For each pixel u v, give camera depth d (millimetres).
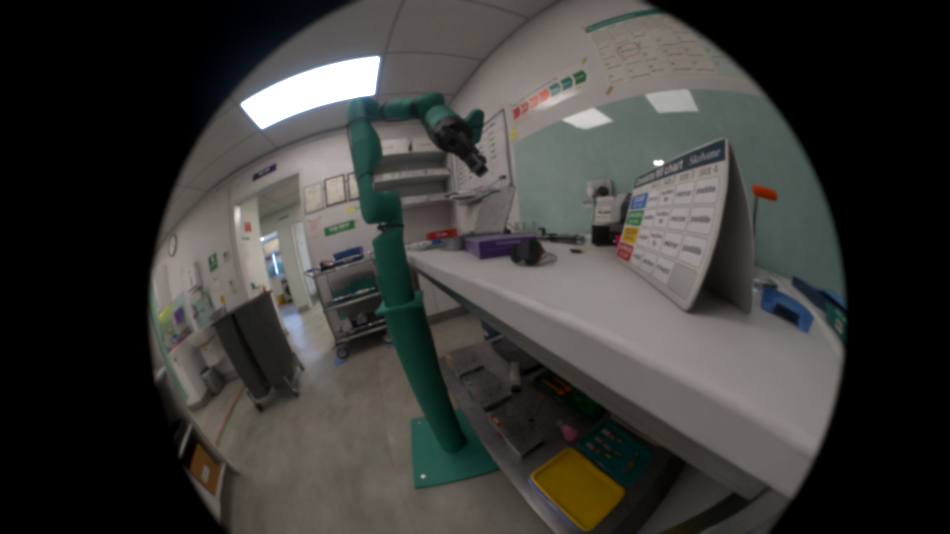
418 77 858
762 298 77
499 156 1147
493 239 314
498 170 1213
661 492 468
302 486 495
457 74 928
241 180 669
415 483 674
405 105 315
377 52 396
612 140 545
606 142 570
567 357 115
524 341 216
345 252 1422
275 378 979
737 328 69
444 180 2028
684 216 101
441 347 1759
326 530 336
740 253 73
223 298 864
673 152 379
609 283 157
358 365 1557
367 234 1854
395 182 1680
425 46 494
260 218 2155
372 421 1010
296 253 3032
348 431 916
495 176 1265
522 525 506
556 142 764
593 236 409
